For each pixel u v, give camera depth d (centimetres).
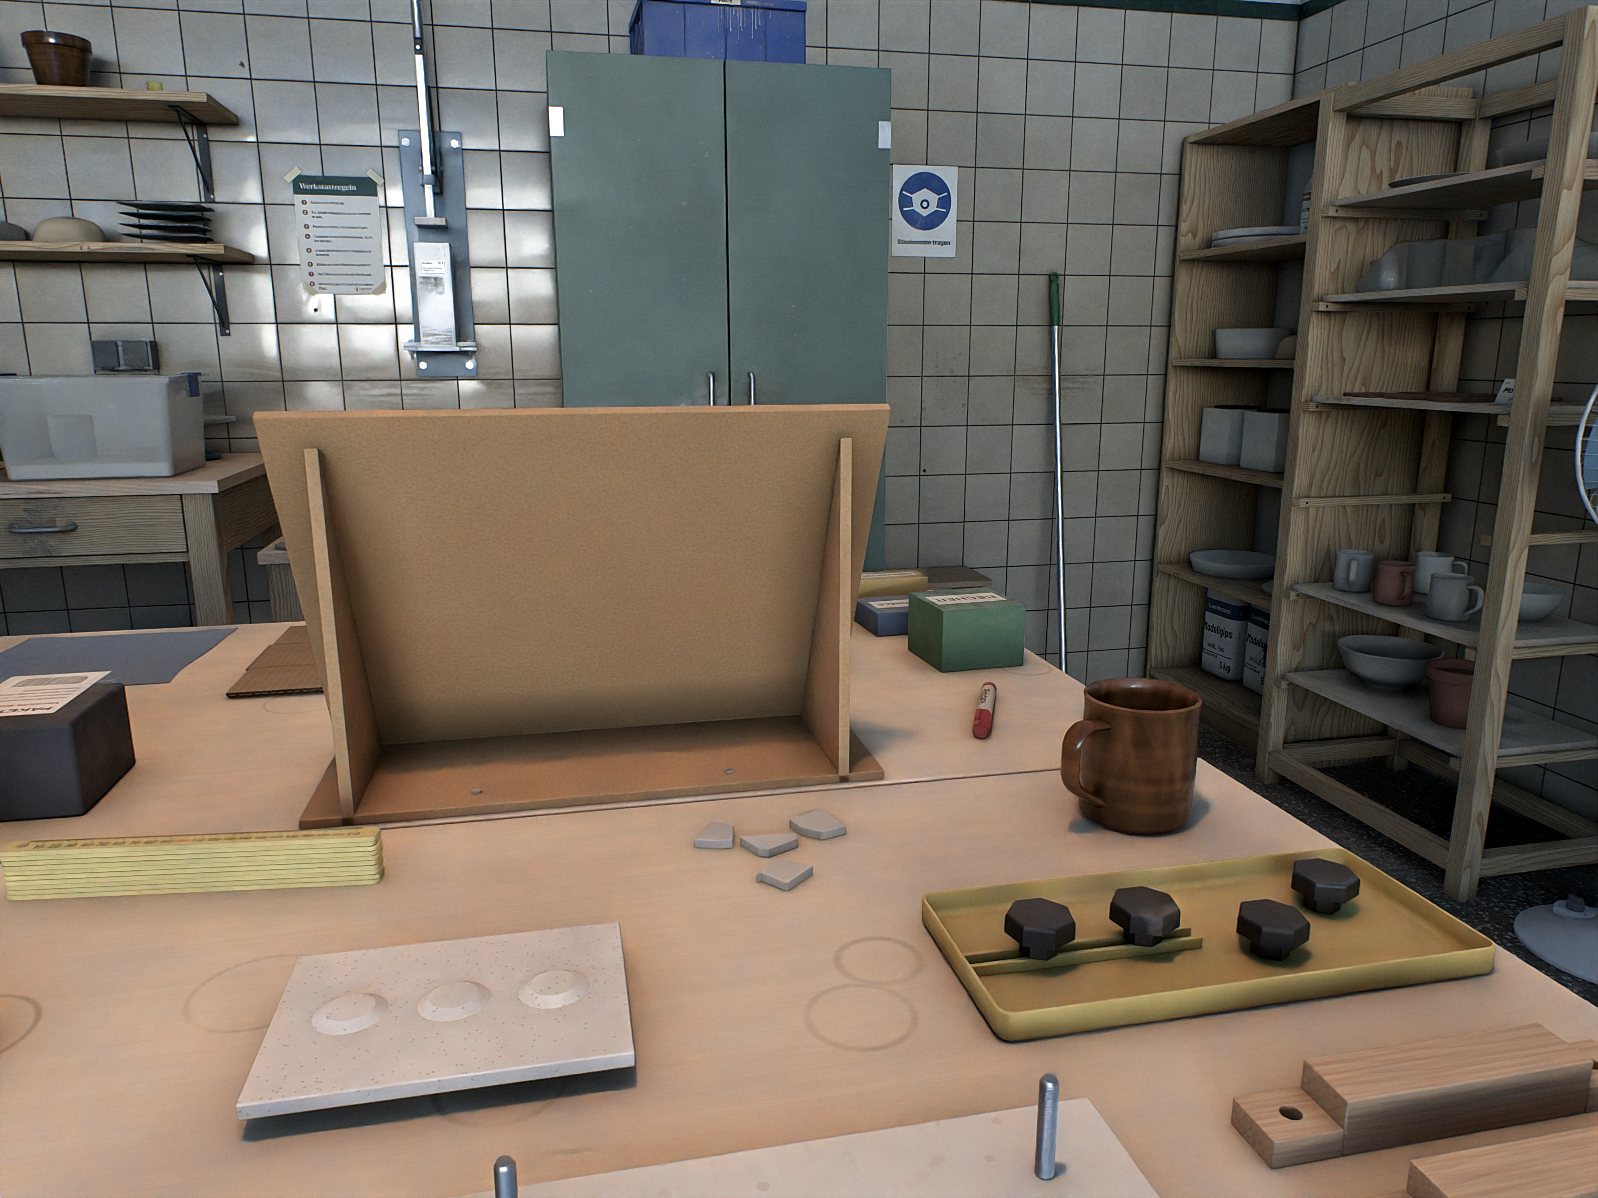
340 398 300.1
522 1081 52.7
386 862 75.3
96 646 130.9
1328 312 275.9
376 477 78.3
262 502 276.5
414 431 76.5
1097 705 79.0
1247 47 333.3
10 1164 47.3
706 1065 53.8
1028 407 343.5
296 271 291.0
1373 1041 55.6
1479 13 270.6
